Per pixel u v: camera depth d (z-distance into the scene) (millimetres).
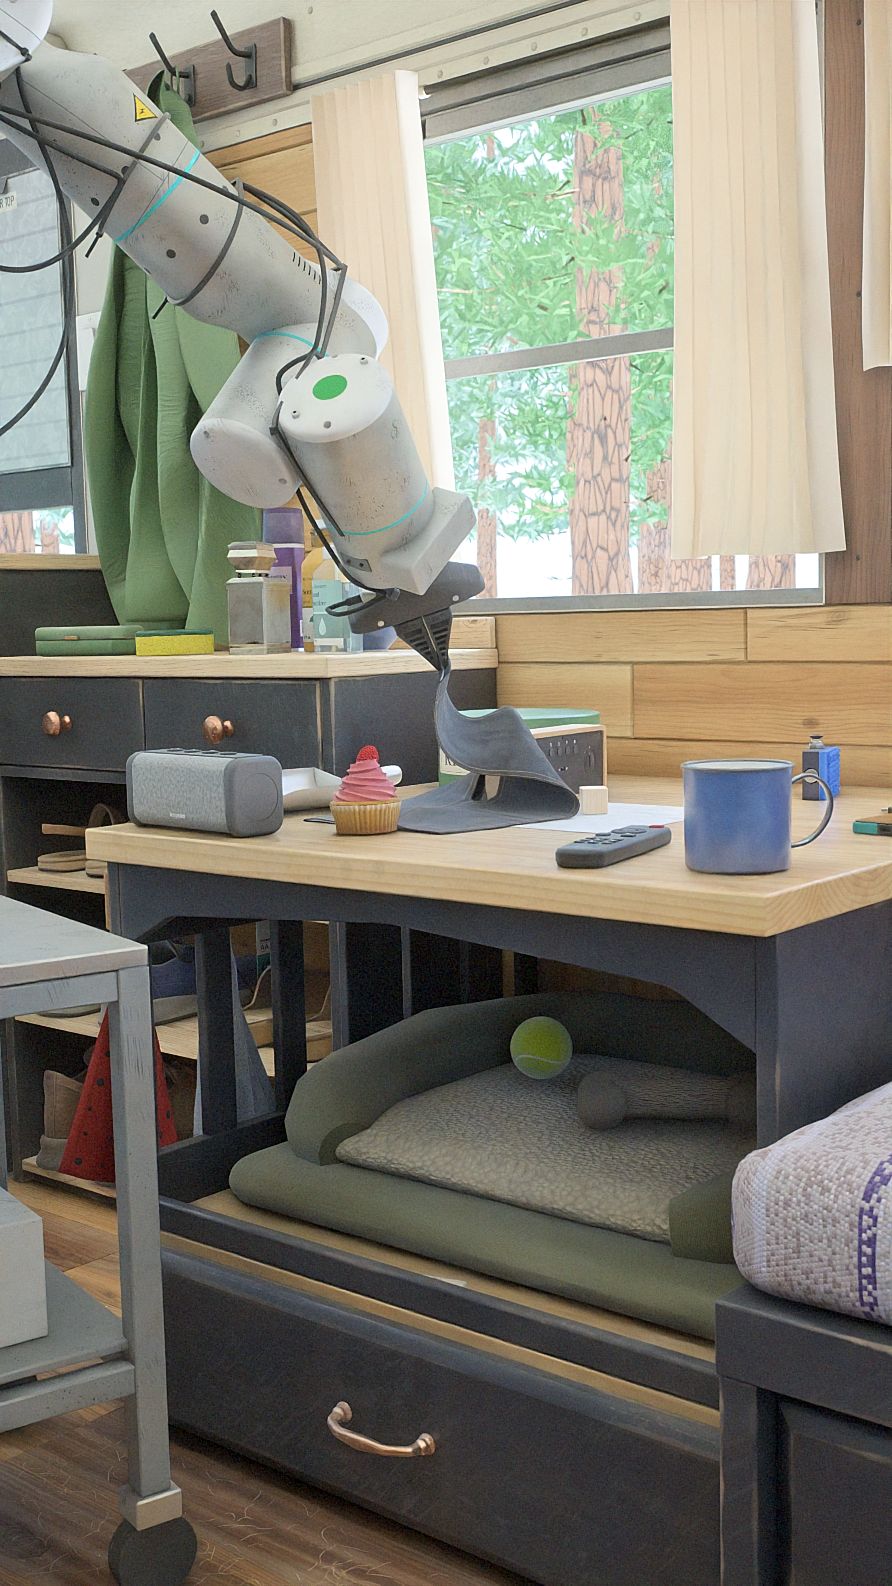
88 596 2598
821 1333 1061
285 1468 1554
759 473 1892
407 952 1999
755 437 1882
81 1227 2270
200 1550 1471
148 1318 1372
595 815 1656
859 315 1830
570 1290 1448
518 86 2120
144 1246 1365
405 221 2165
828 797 1291
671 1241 1420
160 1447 1386
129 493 2544
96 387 2410
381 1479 1472
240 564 2128
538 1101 1746
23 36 1263
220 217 1419
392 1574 1427
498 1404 1377
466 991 2086
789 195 1822
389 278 2181
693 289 1900
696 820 1274
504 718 1679
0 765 2393
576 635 2111
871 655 1860
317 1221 1647
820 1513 1097
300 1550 1467
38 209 2728
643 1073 1855
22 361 2791
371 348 1518
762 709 1953
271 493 1466
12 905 1560
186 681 2121
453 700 2130
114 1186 2312
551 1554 1356
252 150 2390
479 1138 1638
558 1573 1353
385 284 2203
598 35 2009
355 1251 1602
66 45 2600
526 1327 1376
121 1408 1741
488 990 2213
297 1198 1656
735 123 1847
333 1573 1426
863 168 1811
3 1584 1425
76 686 2263
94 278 2634
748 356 1884
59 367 2731
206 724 2057
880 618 1850
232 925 1776
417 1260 1576
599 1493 1318
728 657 1976
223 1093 1781
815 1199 1060
